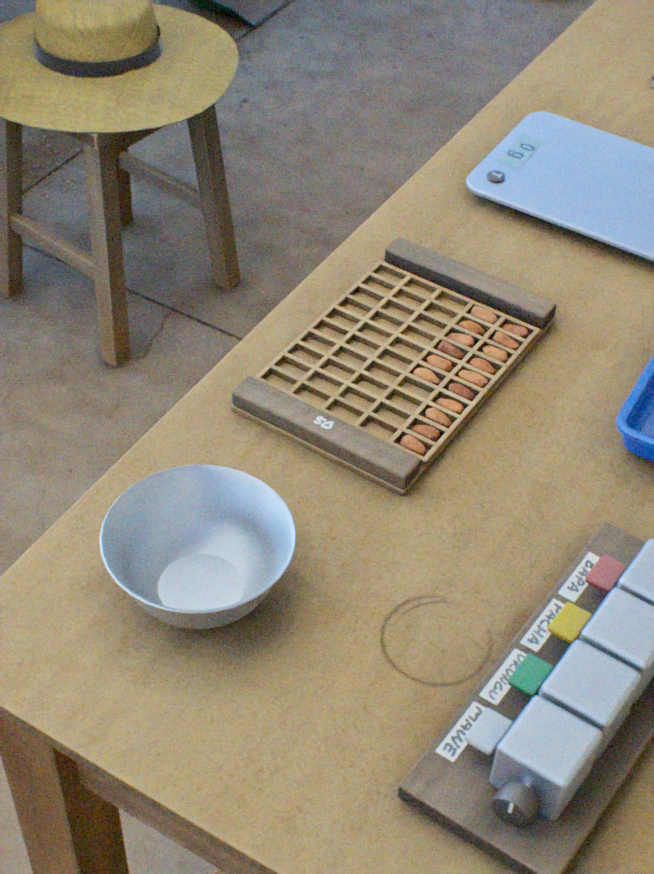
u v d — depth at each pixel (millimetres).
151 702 869
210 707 867
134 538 930
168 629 910
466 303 1149
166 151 2703
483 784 813
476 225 1245
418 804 809
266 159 2692
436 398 1068
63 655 892
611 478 1022
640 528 987
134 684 878
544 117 1351
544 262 1209
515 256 1214
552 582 949
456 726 841
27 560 948
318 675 888
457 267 1164
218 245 2328
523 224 1249
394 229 1237
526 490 1011
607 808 823
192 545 954
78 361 2251
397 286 1158
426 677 889
